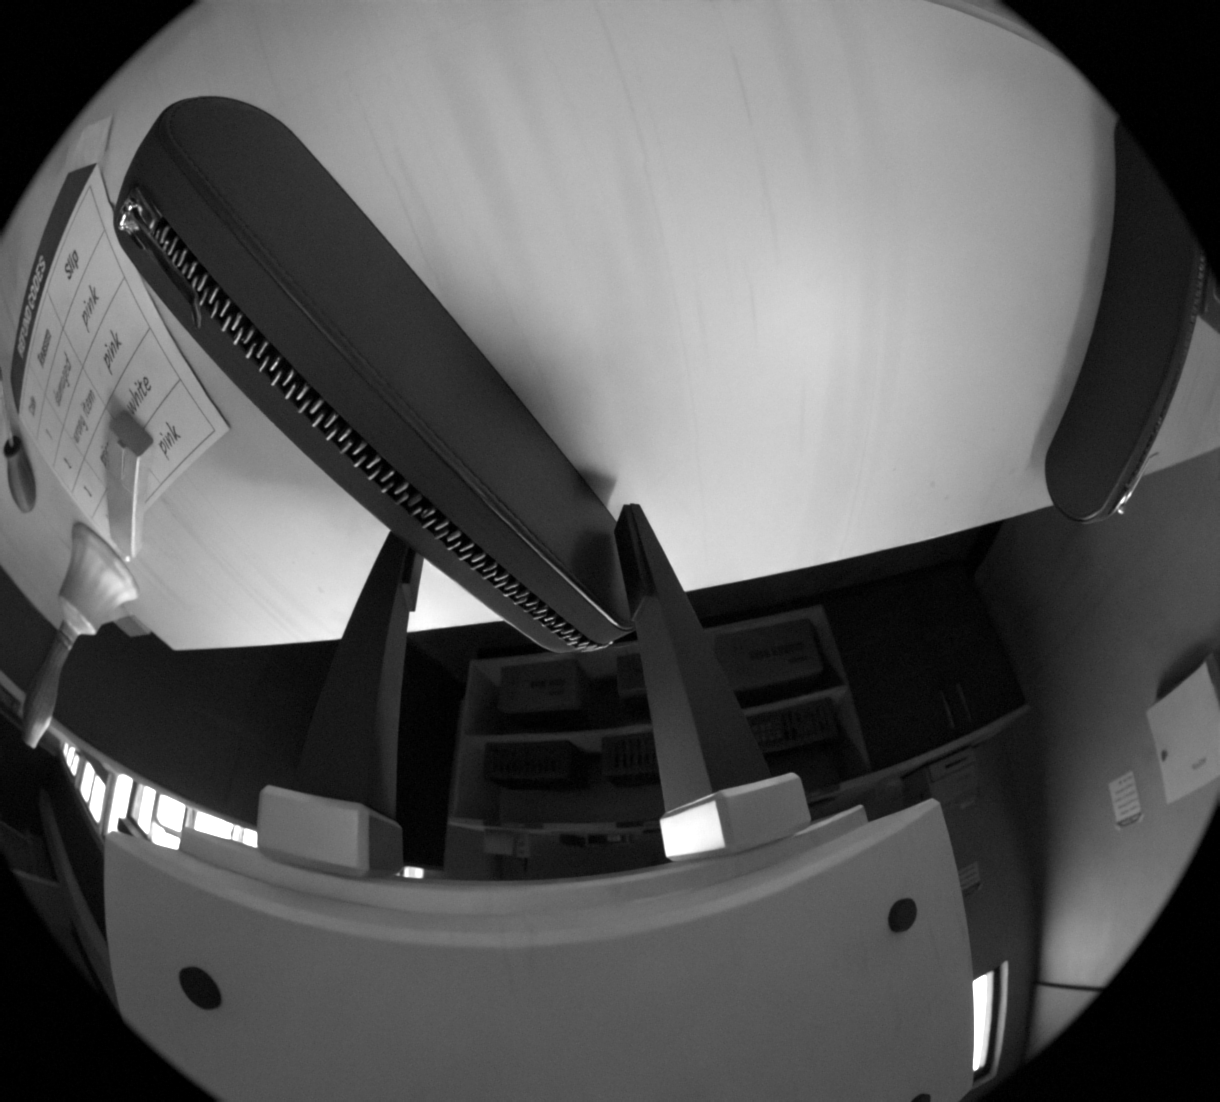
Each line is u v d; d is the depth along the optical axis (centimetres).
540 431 10.9
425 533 8.2
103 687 44.7
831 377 9.9
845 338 9.0
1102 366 6.2
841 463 12.1
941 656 130.8
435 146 5.6
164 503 12.2
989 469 11.8
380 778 5.9
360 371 5.6
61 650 9.5
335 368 5.4
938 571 162.1
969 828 105.3
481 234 7.3
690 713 7.6
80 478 9.8
